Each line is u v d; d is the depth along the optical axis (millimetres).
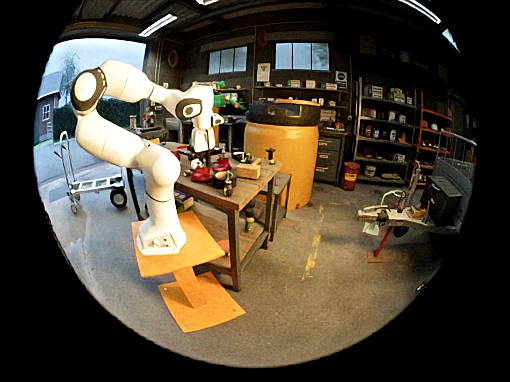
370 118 2346
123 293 479
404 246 947
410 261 703
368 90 2315
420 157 2237
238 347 341
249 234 1192
